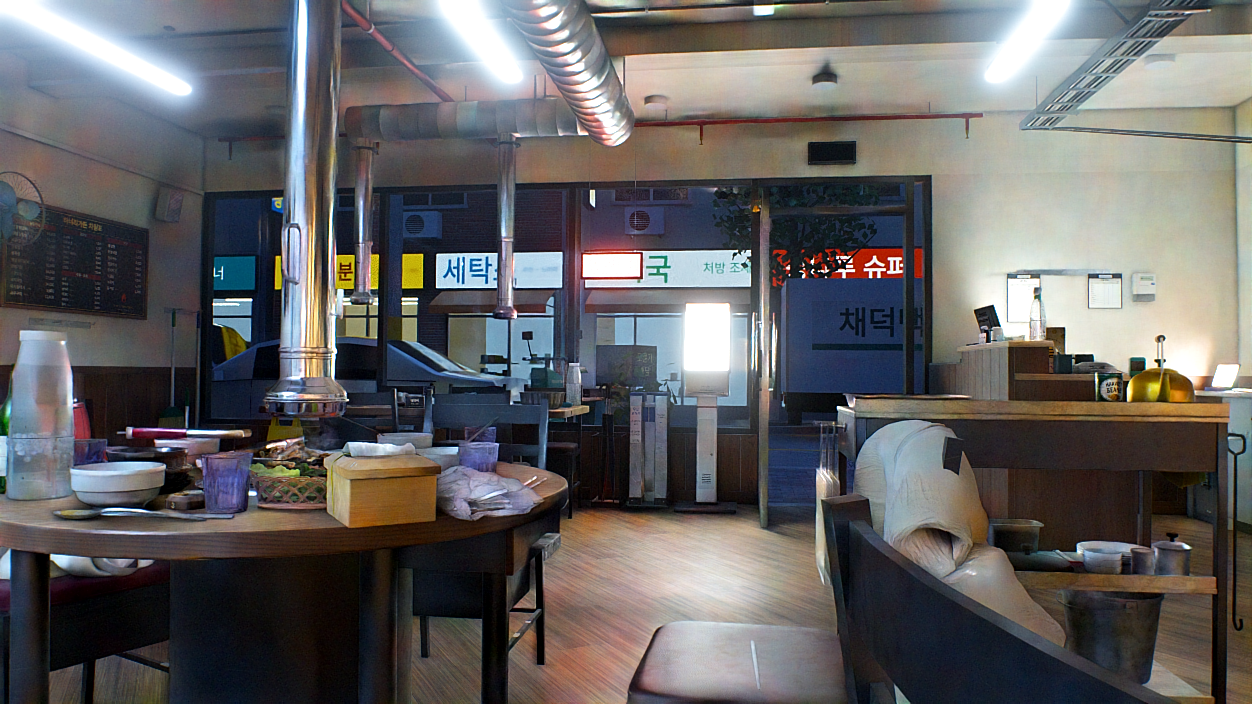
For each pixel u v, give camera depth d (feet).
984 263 19.353
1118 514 13.085
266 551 3.551
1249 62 16.029
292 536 3.586
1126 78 17.072
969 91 18.059
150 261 20.138
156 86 16.542
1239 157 18.510
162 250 20.558
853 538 1.852
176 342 21.103
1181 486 7.701
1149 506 8.106
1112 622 7.297
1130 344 18.874
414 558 4.441
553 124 16.161
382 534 3.759
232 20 14.656
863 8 14.021
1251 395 15.882
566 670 8.701
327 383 5.110
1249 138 17.759
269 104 19.356
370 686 3.935
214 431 5.754
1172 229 18.807
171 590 4.689
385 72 15.774
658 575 12.860
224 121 20.688
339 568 4.584
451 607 7.601
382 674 3.948
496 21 14.703
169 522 3.706
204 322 22.060
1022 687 1.039
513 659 9.019
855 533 1.826
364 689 3.942
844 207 19.881
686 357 19.170
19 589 4.205
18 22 14.660
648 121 20.503
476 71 15.707
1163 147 18.872
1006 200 19.318
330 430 16.267
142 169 19.826
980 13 14.056
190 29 15.039
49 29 14.984
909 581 1.400
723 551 14.639
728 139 20.227
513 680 8.399
